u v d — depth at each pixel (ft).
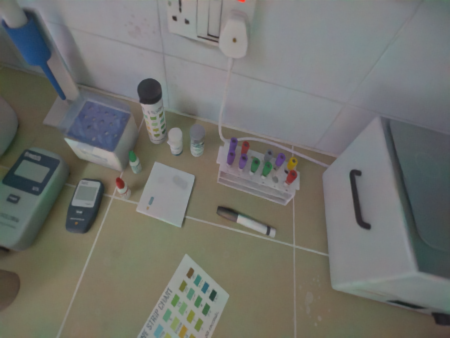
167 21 1.249
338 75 1.285
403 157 1.025
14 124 1.473
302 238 1.453
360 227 1.136
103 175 1.473
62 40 1.498
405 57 1.136
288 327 1.218
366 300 1.332
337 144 1.714
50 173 1.298
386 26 1.049
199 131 1.483
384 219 0.990
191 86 1.573
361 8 1.015
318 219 1.528
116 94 1.778
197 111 1.754
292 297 1.288
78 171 1.463
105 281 1.205
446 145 1.096
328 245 1.399
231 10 1.029
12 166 1.288
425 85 1.225
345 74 1.271
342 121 1.534
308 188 1.628
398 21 1.024
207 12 1.063
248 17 1.048
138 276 1.236
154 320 1.152
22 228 1.153
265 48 1.251
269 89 1.456
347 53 1.180
